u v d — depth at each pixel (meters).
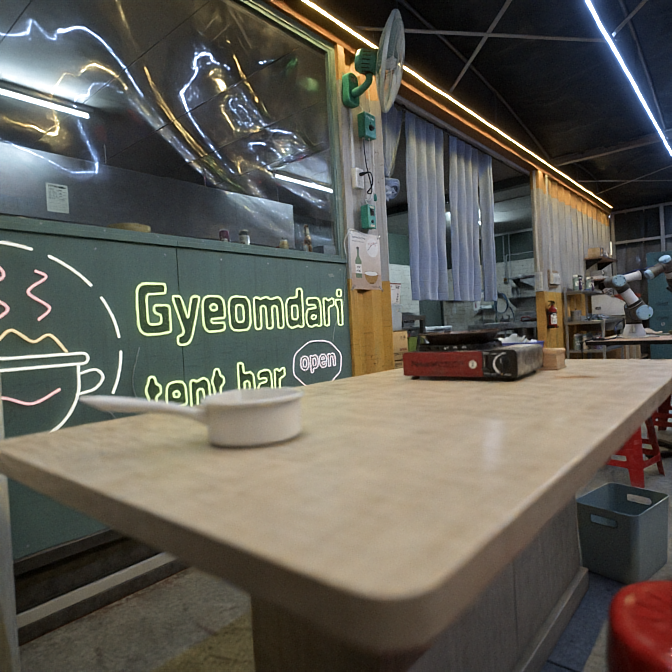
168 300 1.962
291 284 2.486
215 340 2.127
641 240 7.826
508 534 0.436
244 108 3.536
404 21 3.352
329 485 0.559
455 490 0.519
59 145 4.013
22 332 1.568
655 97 4.369
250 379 2.267
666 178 6.969
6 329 1.535
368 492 0.528
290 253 2.472
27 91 3.100
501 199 6.653
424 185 3.754
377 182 3.097
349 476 0.588
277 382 2.393
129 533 0.545
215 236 4.770
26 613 1.537
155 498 0.547
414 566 0.361
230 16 2.502
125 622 1.610
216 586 1.808
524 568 1.277
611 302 6.616
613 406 0.935
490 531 0.415
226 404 0.753
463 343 1.516
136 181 4.179
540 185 5.424
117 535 1.758
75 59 2.806
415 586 0.334
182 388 1.998
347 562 0.373
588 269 6.985
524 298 9.037
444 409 1.004
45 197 3.636
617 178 7.074
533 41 3.657
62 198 3.724
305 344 2.536
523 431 0.771
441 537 0.408
